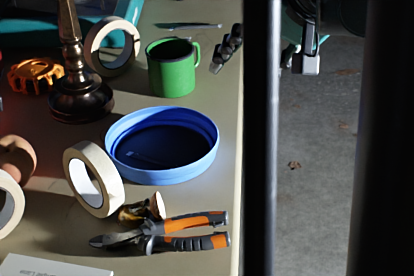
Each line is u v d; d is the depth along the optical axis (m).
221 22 1.540
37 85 1.307
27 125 1.246
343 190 2.202
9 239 1.012
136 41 1.369
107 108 1.258
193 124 1.205
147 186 1.095
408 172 0.359
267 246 0.326
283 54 0.921
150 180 1.088
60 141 1.202
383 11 0.336
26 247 0.997
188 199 1.066
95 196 1.054
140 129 1.212
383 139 0.360
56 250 0.990
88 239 1.005
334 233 2.049
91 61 1.319
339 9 0.642
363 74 0.367
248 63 0.286
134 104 1.287
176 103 1.284
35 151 1.182
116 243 0.980
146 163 1.136
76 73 1.235
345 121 2.505
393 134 0.355
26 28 1.424
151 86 1.304
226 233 0.961
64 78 1.266
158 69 1.266
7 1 1.490
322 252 1.989
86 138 1.206
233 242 0.989
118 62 1.377
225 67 1.382
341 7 0.639
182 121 1.214
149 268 0.954
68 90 1.238
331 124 2.494
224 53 0.919
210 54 1.426
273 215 0.321
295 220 2.100
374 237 0.387
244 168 0.310
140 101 1.294
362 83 0.370
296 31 0.841
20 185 1.078
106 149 1.120
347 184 2.225
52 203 1.072
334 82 2.721
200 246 0.956
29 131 1.230
